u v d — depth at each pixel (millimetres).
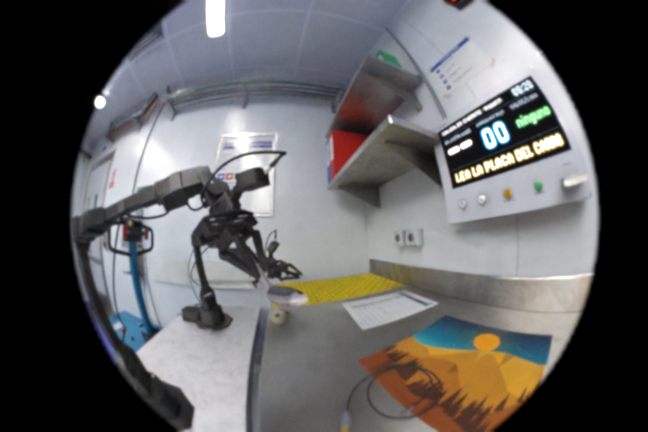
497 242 337
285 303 192
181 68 520
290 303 192
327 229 1134
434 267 604
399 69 487
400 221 842
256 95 1086
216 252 884
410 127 414
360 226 1211
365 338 335
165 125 772
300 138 1159
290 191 1089
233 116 1009
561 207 105
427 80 494
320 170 1174
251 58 798
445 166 458
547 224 159
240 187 218
